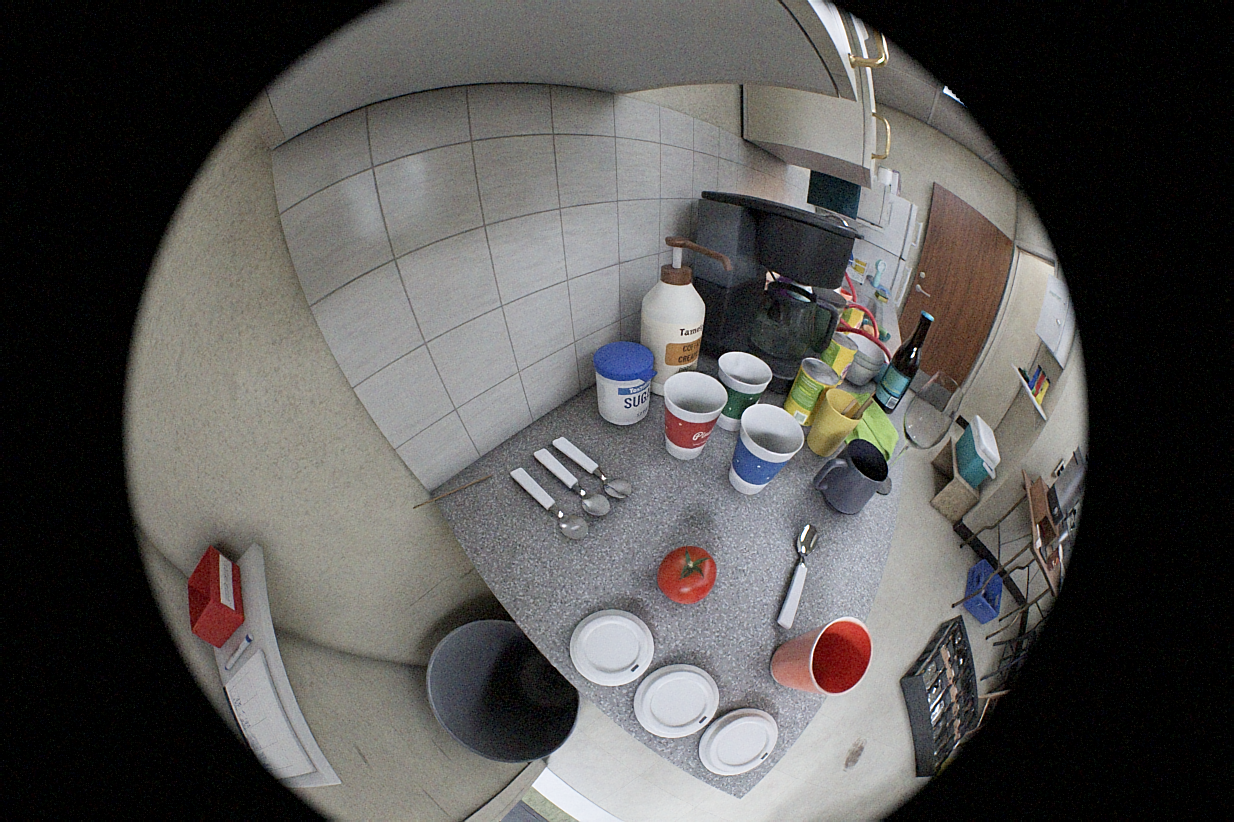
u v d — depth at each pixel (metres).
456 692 0.501
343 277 0.191
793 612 0.261
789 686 0.188
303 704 0.140
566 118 0.233
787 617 0.258
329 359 0.223
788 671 0.186
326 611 0.321
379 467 0.332
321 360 0.216
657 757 0.606
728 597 0.299
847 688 0.128
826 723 0.542
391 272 0.228
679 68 0.136
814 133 0.310
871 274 1.399
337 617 0.345
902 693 0.462
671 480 0.419
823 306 0.446
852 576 0.284
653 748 0.181
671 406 0.374
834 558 0.308
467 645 0.590
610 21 0.057
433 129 0.156
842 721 0.516
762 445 0.398
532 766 0.521
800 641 0.198
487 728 0.457
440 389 0.348
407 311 0.265
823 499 0.373
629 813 0.404
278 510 0.218
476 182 0.231
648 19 0.052
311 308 0.178
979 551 0.729
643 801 0.450
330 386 0.237
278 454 0.205
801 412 0.463
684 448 0.418
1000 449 0.657
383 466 0.337
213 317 0.082
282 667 0.096
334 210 0.143
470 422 0.411
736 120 0.398
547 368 0.467
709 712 0.195
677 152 0.372
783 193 0.724
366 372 0.261
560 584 0.324
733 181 0.516
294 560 0.251
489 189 0.246
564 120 0.234
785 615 0.261
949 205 0.660
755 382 0.451
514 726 0.539
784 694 0.202
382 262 0.214
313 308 0.180
